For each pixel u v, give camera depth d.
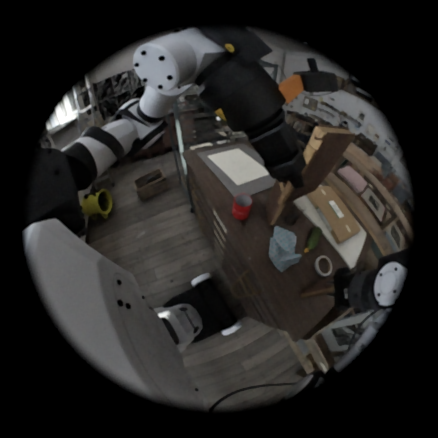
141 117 0.207
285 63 3.064
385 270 0.092
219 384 0.634
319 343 0.480
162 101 0.160
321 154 0.156
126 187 2.089
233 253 0.716
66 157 0.094
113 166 0.246
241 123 0.128
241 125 0.131
